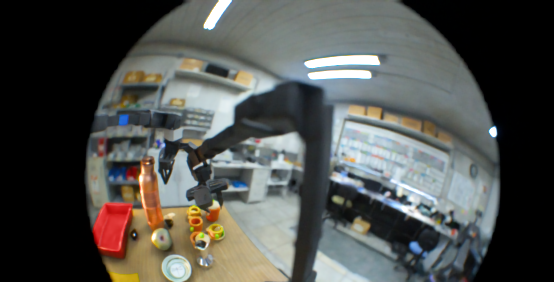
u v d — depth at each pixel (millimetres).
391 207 2149
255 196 2496
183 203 1533
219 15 400
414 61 549
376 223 2342
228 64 1520
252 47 1265
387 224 2174
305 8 439
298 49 1253
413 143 1798
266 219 2169
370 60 979
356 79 1624
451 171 1191
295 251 150
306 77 2123
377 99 1962
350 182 2664
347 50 999
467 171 841
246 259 365
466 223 492
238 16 522
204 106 1626
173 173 1314
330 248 1787
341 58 1168
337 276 1246
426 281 741
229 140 211
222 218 529
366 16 326
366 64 1127
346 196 2256
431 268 1004
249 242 449
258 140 2460
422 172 1694
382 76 1209
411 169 1846
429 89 771
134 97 536
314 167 131
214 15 369
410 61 595
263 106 126
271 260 1341
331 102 3014
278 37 1012
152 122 167
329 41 932
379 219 2306
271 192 3378
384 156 2238
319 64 1474
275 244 1638
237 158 2230
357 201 2664
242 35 932
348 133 2742
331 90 2410
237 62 1604
